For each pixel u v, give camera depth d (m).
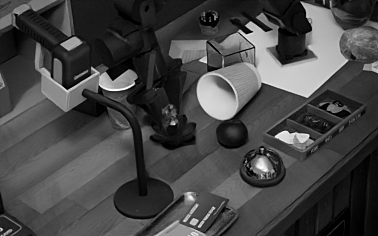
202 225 1.569
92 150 1.791
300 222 1.675
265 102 1.885
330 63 1.992
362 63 1.983
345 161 1.701
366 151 1.751
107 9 3.265
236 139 1.731
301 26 1.946
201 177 1.693
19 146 1.821
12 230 1.439
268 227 1.564
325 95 1.870
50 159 1.776
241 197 1.636
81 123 1.872
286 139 1.757
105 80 1.827
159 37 2.148
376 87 1.900
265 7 1.929
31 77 3.634
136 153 1.588
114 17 3.258
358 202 1.847
